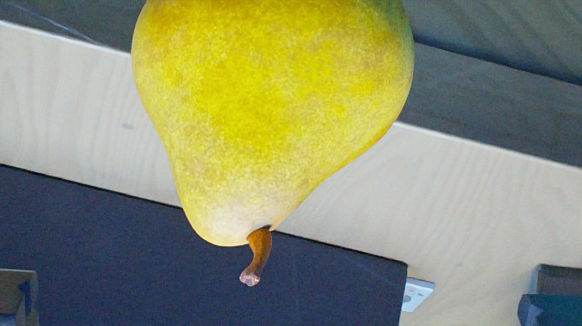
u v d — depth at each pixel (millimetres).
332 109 285
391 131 402
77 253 461
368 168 428
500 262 477
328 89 283
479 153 405
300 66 279
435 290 512
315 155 286
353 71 284
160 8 293
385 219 461
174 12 288
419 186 433
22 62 404
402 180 431
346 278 480
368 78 287
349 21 283
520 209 435
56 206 469
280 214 285
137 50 300
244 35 279
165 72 290
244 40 279
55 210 468
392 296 481
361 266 485
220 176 279
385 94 294
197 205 281
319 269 480
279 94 279
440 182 428
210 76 282
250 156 278
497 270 484
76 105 424
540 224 443
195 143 283
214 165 279
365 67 286
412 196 441
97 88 411
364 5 287
